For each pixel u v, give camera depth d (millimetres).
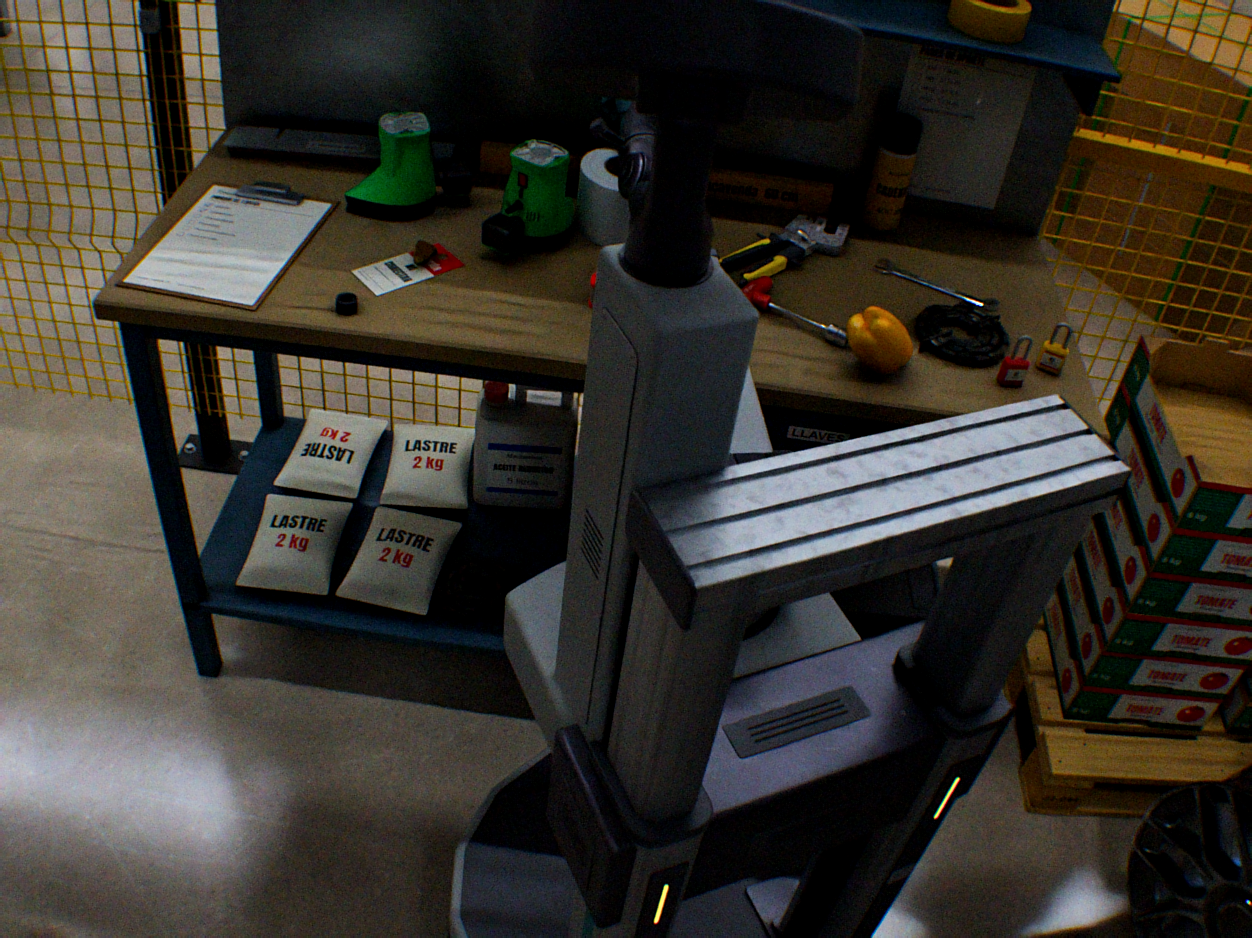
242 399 2820
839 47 722
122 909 1821
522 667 1262
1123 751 2104
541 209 1716
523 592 1277
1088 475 947
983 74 1806
